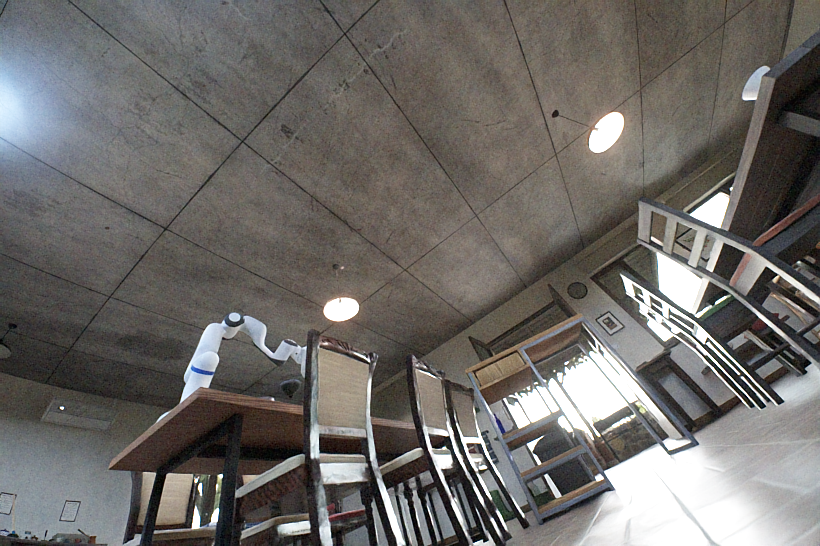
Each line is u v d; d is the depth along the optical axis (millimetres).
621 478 1858
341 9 1968
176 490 1601
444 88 2531
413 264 3881
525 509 3483
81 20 1572
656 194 4522
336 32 2047
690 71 3153
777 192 1317
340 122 2464
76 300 2754
